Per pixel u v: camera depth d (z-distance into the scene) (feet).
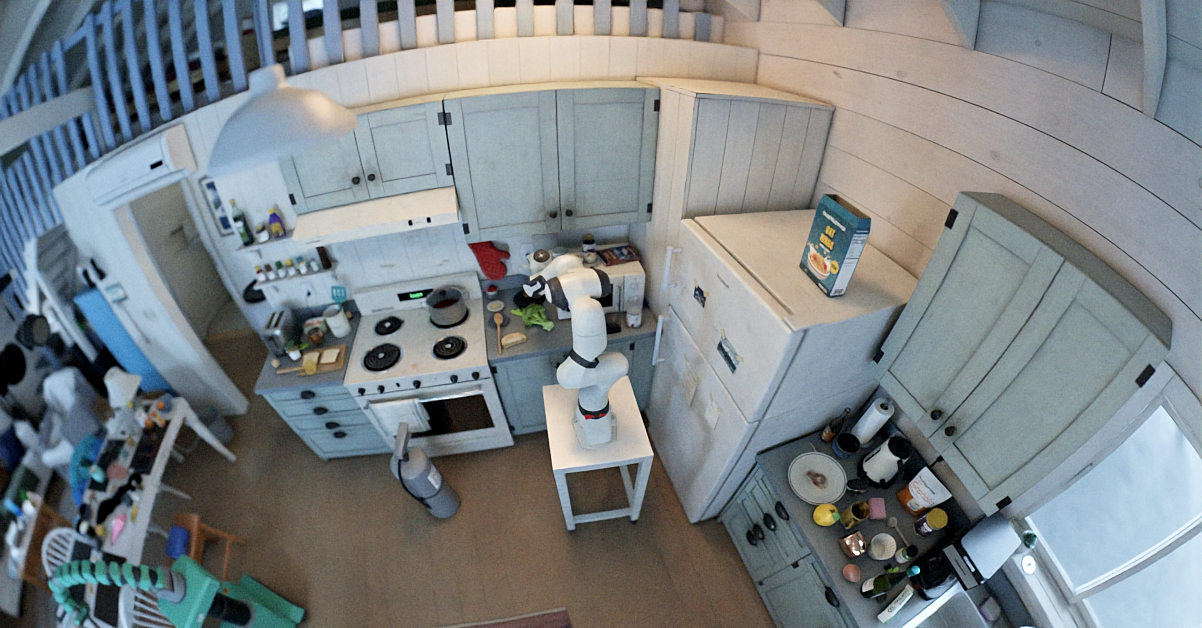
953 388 2.910
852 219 3.239
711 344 4.878
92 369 5.525
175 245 8.890
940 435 3.047
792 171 5.419
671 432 6.872
